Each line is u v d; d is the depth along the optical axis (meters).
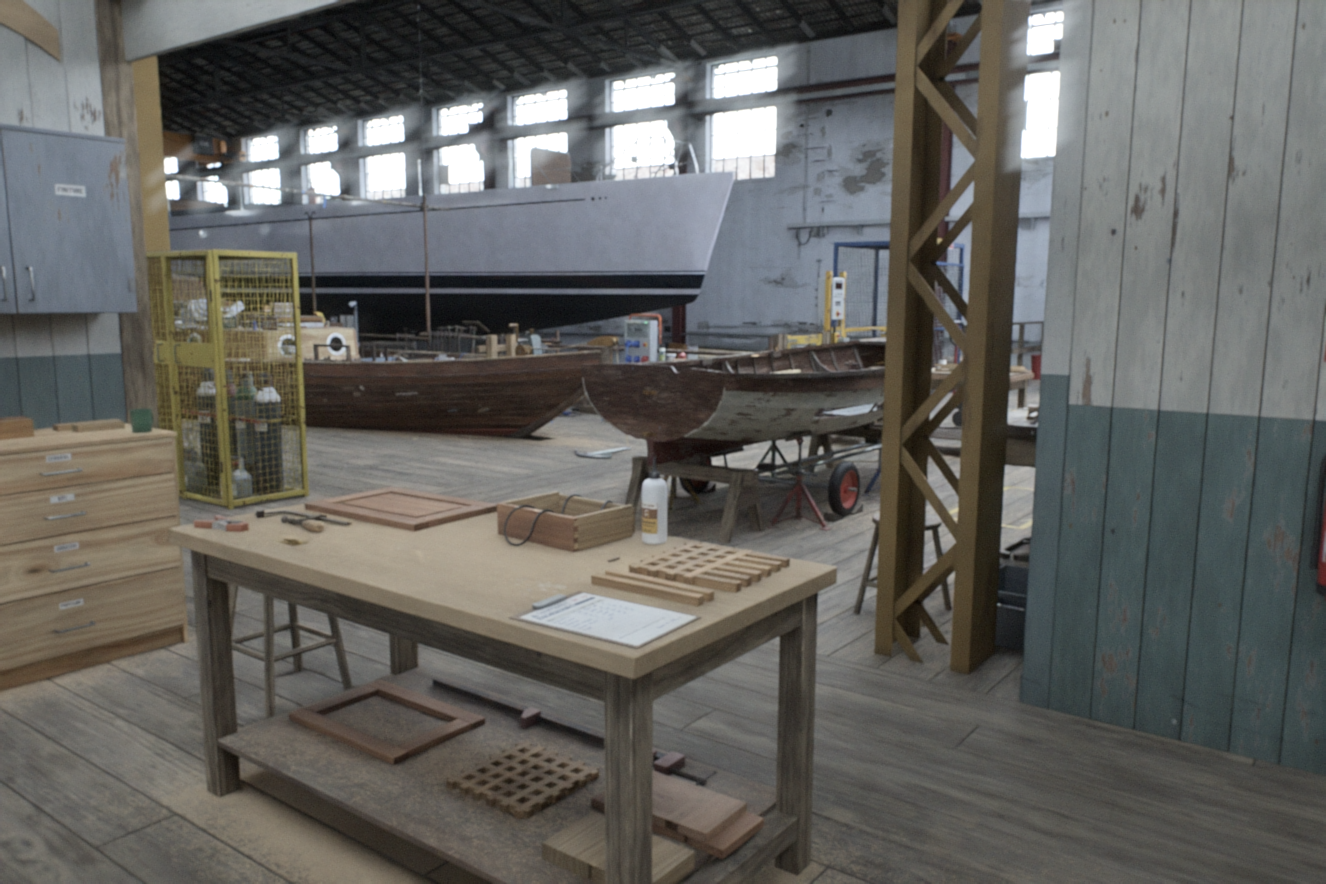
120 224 4.102
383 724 3.026
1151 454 3.306
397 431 11.089
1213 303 3.147
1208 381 3.181
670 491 6.966
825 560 5.646
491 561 2.513
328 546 2.654
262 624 4.497
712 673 3.940
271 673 3.492
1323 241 2.957
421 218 20.329
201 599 2.865
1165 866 2.613
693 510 6.955
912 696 3.722
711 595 2.190
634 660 1.854
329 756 2.814
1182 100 3.133
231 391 7.502
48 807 2.884
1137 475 3.340
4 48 3.975
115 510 3.952
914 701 3.676
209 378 7.662
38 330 4.167
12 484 3.652
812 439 8.436
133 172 4.410
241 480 6.957
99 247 4.046
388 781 2.671
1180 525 3.279
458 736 2.946
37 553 3.740
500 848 2.350
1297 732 3.148
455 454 9.359
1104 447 3.391
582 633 1.970
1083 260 3.361
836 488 6.600
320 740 2.915
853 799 2.955
